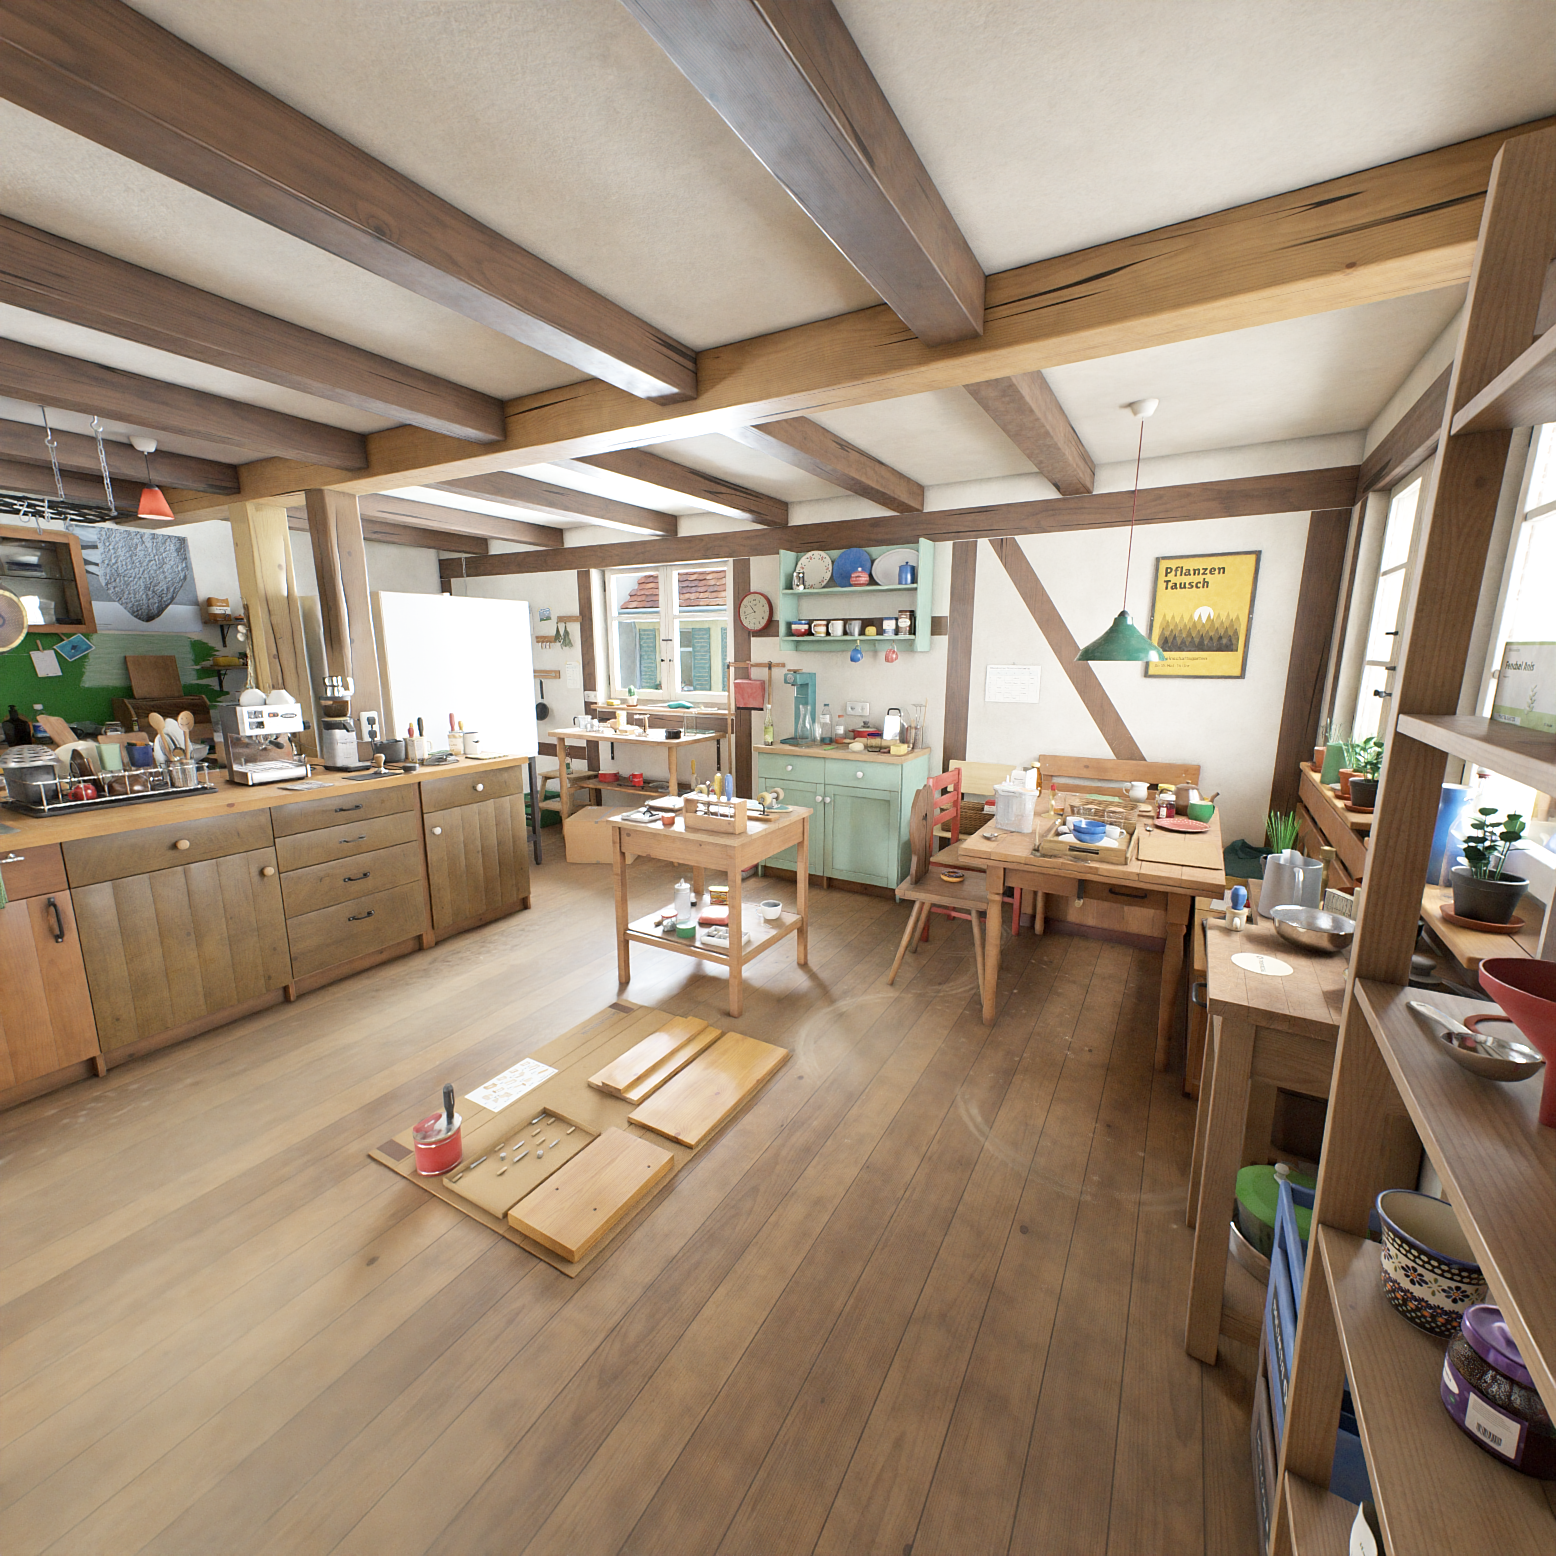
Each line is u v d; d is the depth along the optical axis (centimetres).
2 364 226.6
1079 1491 129.5
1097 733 390.7
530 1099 236.8
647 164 141.3
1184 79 122.0
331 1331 159.2
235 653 519.9
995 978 279.5
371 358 230.7
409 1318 161.8
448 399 254.2
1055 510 383.1
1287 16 110.9
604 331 193.9
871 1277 171.1
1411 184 142.6
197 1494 130.3
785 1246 179.7
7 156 143.8
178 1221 189.9
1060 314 175.4
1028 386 231.2
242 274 184.9
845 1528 123.9
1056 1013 293.0
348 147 136.2
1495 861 154.4
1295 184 149.6
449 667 418.9
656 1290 167.8
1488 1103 57.6
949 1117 228.3
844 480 340.6
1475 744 53.2
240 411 279.2
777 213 156.6
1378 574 290.1
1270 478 335.6
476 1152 212.4
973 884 313.7
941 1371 149.6
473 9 108.7
